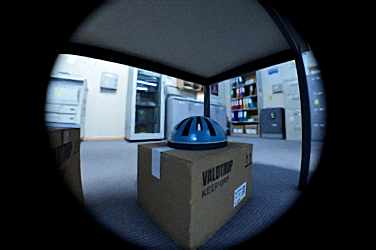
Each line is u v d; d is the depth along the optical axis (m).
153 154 0.375
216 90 4.257
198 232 0.262
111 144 1.802
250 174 0.490
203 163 0.284
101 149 1.409
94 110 2.173
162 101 2.408
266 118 2.897
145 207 0.405
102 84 2.192
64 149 0.258
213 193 0.304
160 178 0.342
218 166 0.321
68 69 1.916
